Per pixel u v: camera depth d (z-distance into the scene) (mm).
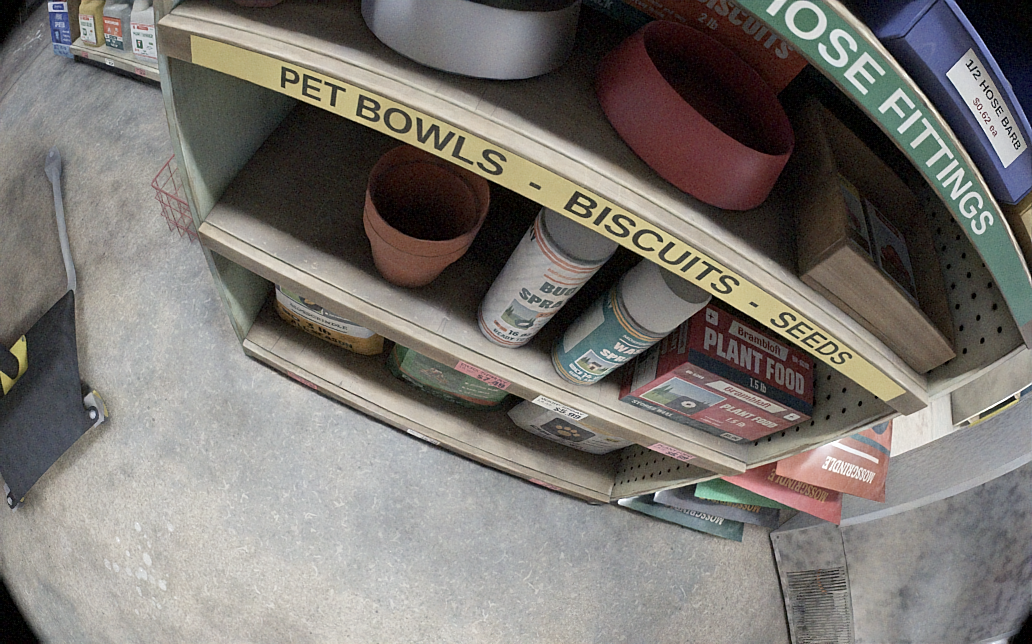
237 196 501
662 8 352
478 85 281
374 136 599
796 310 305
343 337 786
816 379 533
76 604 451
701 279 311
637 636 888
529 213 629
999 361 263
